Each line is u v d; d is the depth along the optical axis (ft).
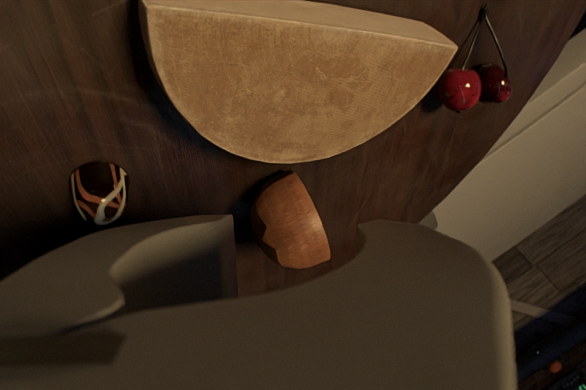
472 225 1.922
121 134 0.545
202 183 0.674
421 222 1.587
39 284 0.176
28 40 0.409
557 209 2.347
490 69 0.696
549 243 5.279
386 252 0.216
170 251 0.275
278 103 0.500
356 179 0.843
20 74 0.431
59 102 0.475
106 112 0.512
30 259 0.636
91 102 0.493
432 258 0.206
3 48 0.403
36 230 0.599
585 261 4.935
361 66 0.503
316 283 0.176
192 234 0.300
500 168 1.610
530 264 5.272
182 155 0.615
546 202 2.162
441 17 0.619
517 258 5.397
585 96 1.486
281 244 0.628
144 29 0.386
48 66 0.439
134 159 0.583
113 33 0.445
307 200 0.622
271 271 0.975
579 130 1.683
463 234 1.956
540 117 1.471
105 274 0.188
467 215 1.809
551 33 0.755
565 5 0.710
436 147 0.878
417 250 0.221
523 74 0.815
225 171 0.676
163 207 0.677
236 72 0.446
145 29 0.383
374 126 0.603
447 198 1.601
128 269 0.218
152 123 0.553
